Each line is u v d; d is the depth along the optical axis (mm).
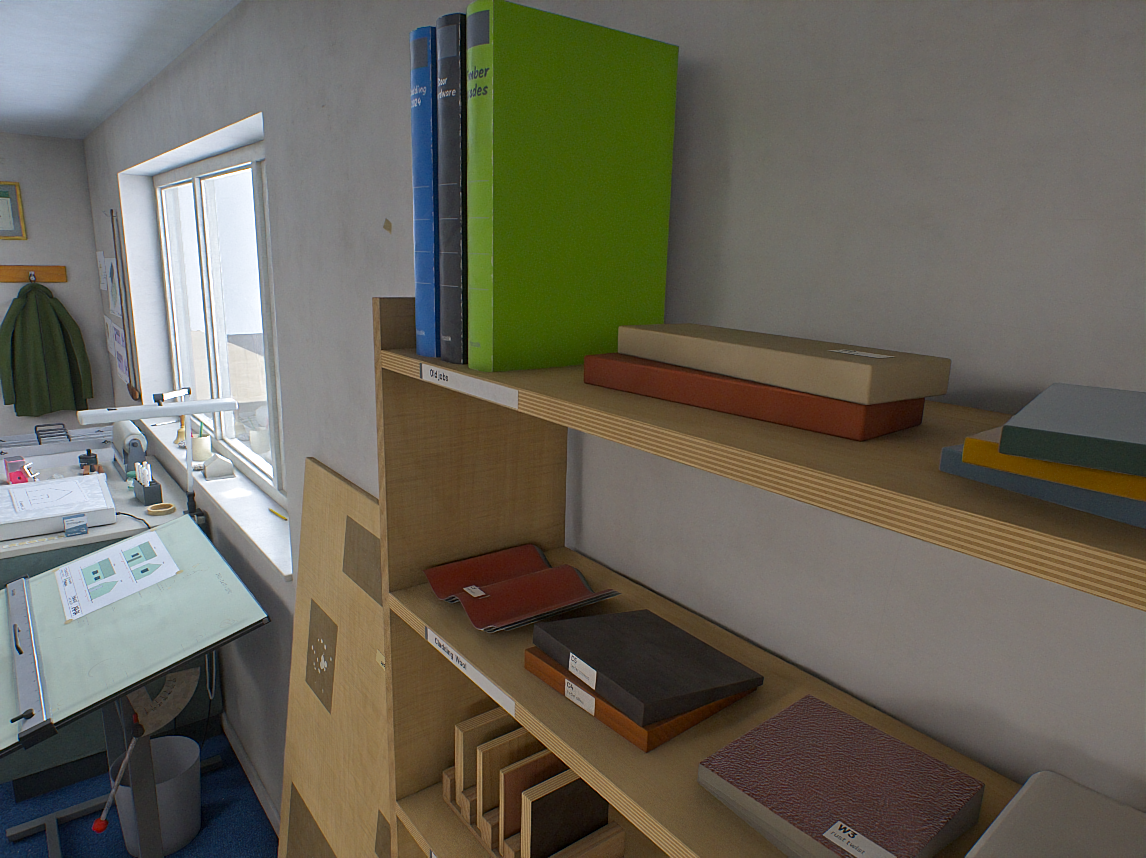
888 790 478
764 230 668
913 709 611
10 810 2519
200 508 2841
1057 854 380
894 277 579
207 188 2895
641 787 522
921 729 608
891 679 623
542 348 651
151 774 1885
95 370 4438
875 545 620
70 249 4246
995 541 299
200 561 2251
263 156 2181
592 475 909
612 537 893
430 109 651
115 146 3357
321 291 1554
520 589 778
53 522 2512
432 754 888
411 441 787
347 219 1401
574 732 580
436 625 739
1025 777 547
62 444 3351
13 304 4052
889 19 558
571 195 637
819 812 457
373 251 1328
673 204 751
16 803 2551
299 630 1748
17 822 2468
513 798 772
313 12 1408
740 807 486
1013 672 545
